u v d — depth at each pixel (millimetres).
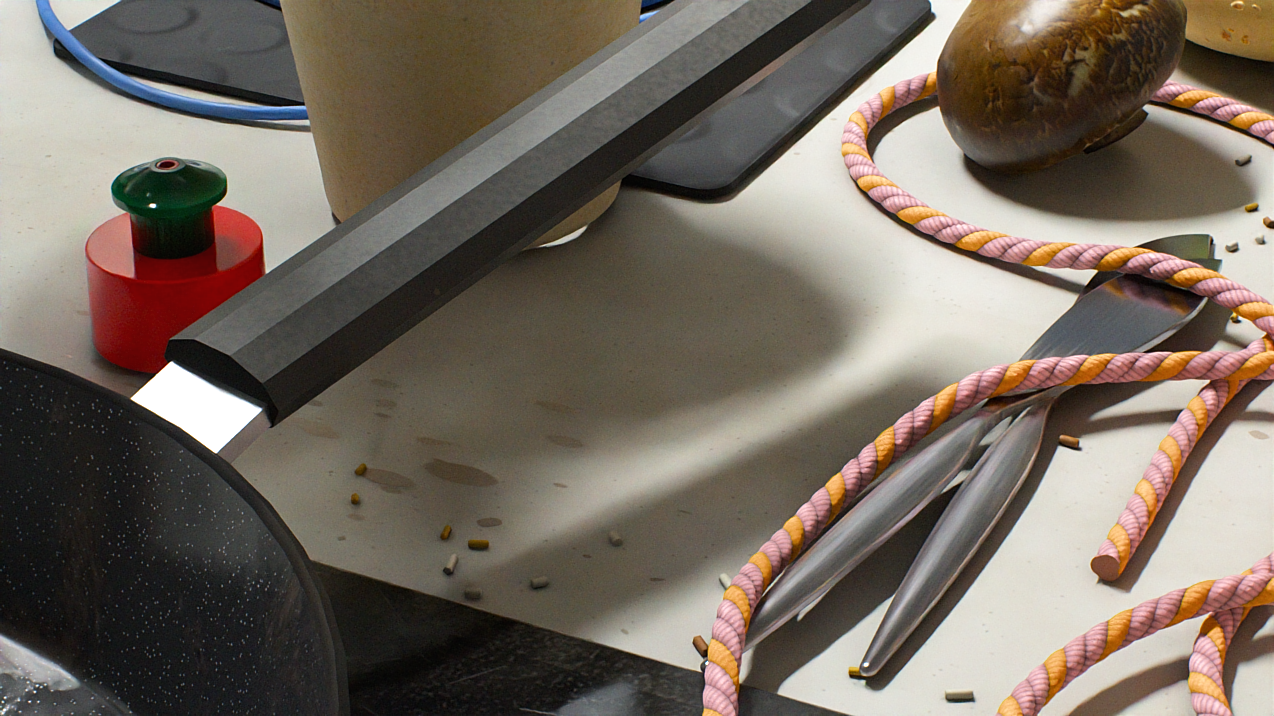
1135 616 472
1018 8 621
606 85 517
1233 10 659
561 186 500
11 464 466
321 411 551
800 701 462
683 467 533
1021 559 506
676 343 573
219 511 434
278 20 708
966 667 478
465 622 481
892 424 546
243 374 464
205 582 436
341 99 588
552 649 475
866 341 573
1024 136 617
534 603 495
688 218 620
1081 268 588
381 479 530
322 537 514
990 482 518
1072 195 629
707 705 452
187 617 439
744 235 613
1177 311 569
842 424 546
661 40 528
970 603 494
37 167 645
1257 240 609
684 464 534
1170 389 556
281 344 467
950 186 633
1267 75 684
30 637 467
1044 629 487
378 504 523
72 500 459
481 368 565
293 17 587
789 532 500
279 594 416
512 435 543
